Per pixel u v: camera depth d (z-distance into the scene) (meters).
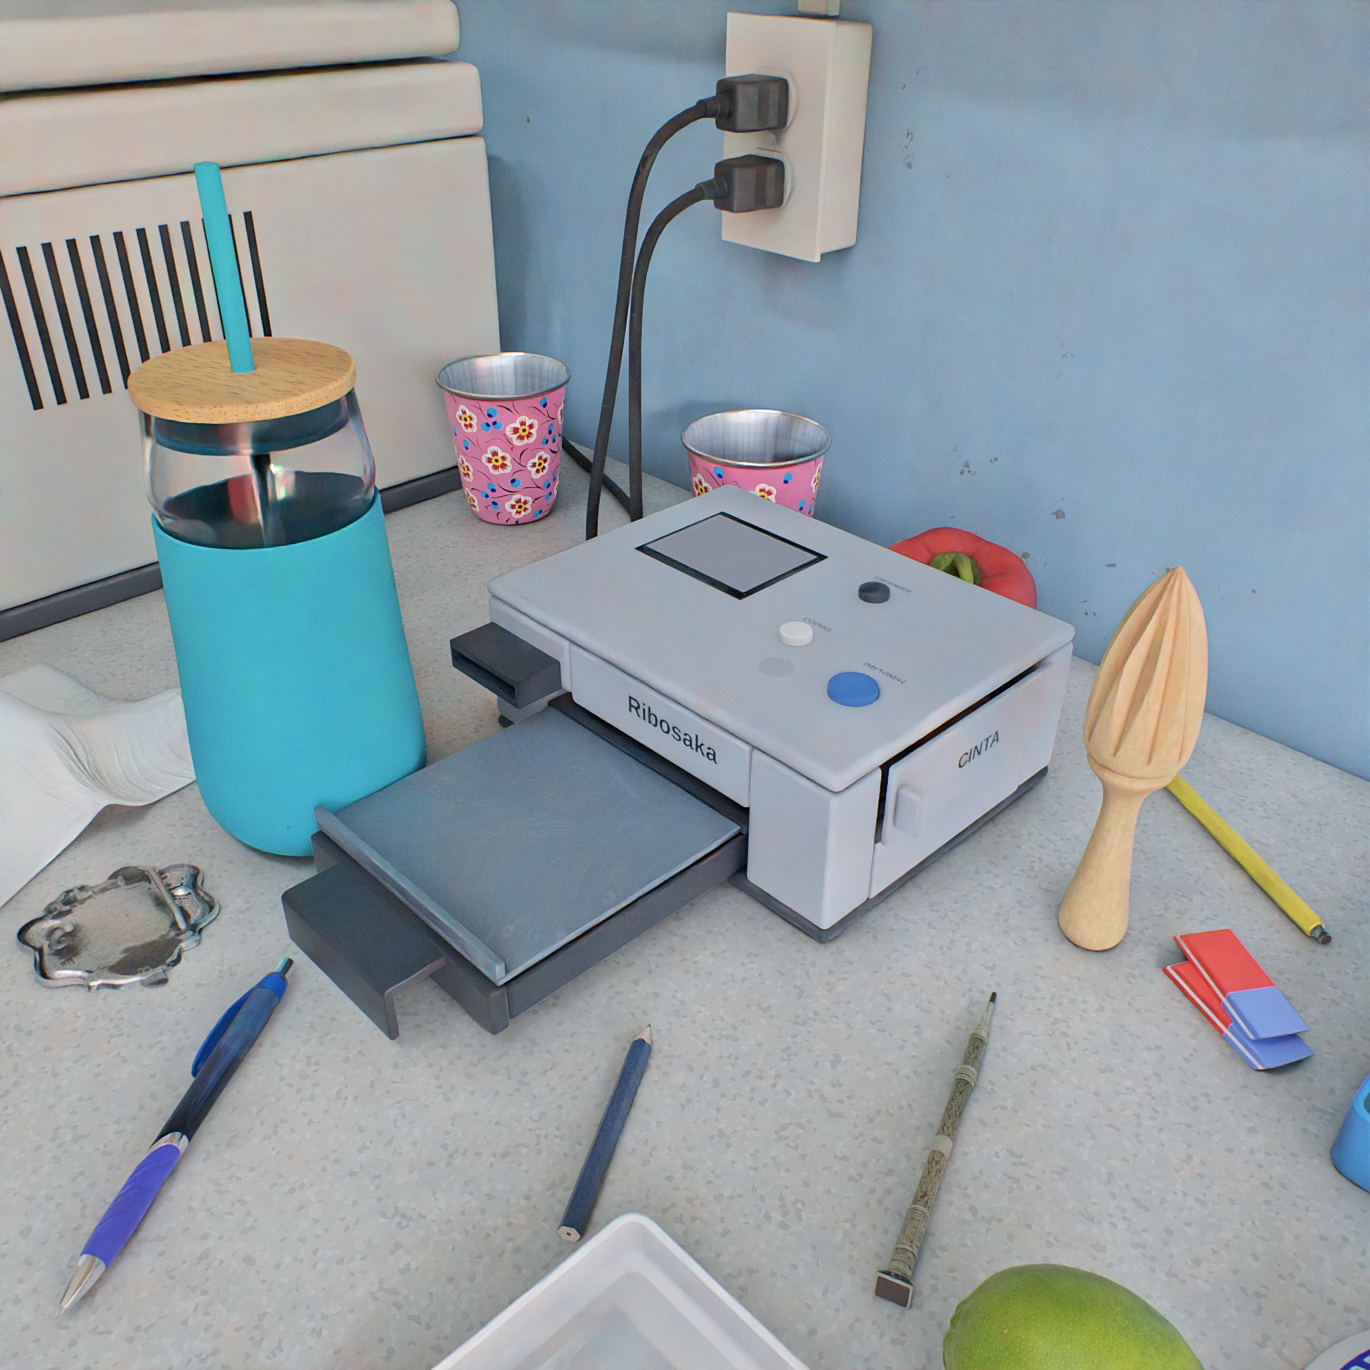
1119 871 0.476
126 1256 0.382
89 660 0.673
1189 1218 0.397
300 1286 0.375
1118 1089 0.439
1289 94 0.514
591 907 0.459
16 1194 0.400
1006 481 0.682
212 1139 0.418
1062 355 0.631
